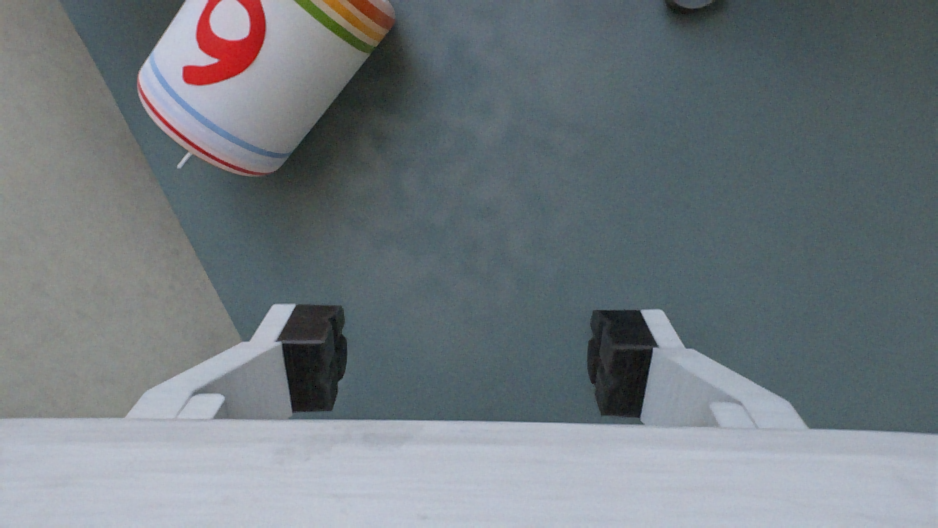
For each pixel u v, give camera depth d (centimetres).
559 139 20.9
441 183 22.1
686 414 10.7
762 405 9.4
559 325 22.5
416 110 21.7
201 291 27.8
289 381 11.6
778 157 19.7
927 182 19.1
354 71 19.5
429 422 8.0
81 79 26.0
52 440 7.5
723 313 21.2
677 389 10.7
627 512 6.6
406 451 7.3
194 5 17.3
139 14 22.9
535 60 20.5
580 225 21.5
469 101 21.2
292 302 24.5
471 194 22.0
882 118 18.9
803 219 20.0
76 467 7.1
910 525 6.6
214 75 17.3
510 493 6.8
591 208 21.3
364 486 6.9
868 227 19.7
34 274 20.6
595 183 21.0
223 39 16.9
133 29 23.1
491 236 22.2
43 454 7.3
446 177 22.0
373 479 6.9
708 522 6.5
